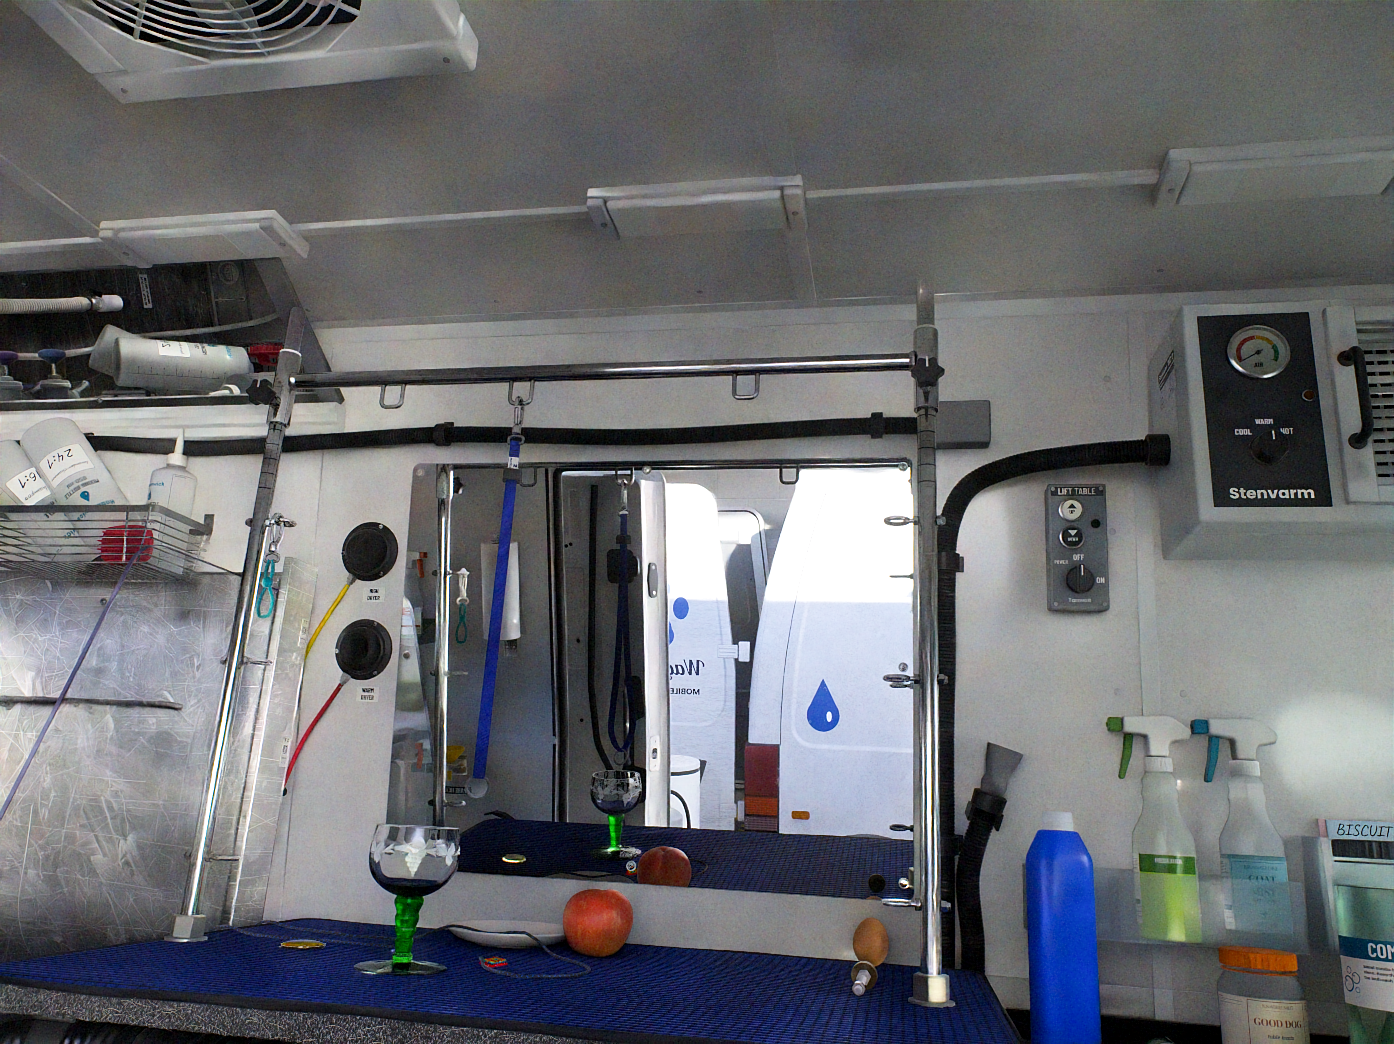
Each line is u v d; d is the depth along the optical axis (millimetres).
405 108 1120
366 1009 830
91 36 987
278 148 1200
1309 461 1151
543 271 1440
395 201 1293
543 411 1553
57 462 1546
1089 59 996
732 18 970
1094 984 1134
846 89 1055
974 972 1260
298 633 1526
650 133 1139
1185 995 1263
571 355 1559
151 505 1503
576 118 1121
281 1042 860
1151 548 1354
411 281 1487
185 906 1167
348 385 1333
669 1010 894
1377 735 1270
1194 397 1196
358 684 1538
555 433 1510
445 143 1175
